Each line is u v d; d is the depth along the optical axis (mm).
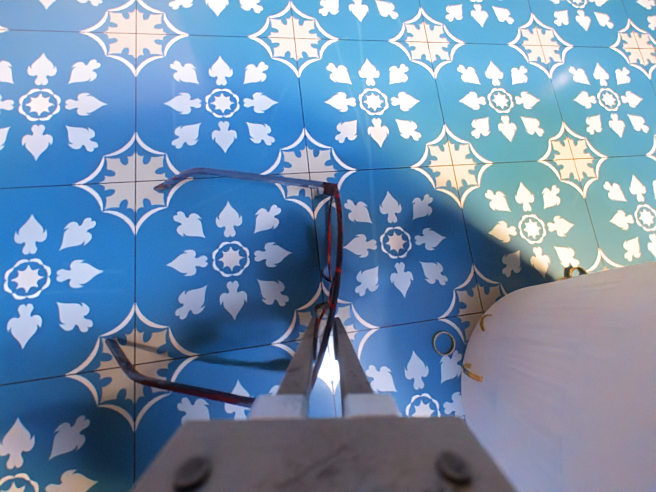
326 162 216
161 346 176
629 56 289
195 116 208
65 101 196
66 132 192
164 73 210
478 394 173
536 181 242
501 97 254
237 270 191
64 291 174
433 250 216
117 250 183
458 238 221
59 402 163
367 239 209
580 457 98
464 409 193
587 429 98
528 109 256
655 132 274
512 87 258
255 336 185
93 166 190
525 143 248
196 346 179
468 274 216
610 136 265
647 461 79
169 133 202
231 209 199
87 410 164
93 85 201
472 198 230
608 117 269
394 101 236
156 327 178
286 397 76
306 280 197
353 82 234
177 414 170
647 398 84
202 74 215
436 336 199
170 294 182
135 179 193
